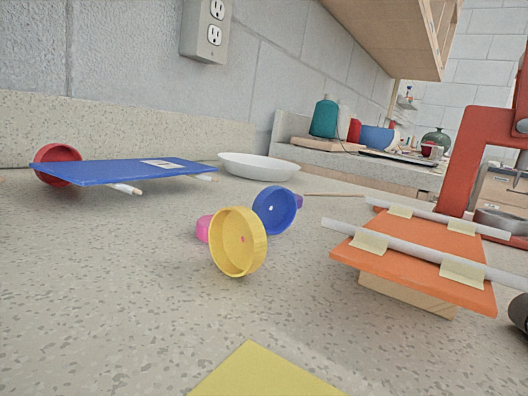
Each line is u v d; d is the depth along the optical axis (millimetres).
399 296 188
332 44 1009
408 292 185
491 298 133
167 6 481
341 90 1178
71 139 376
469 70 2747
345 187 551
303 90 923
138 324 134
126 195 307
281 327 147
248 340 134
